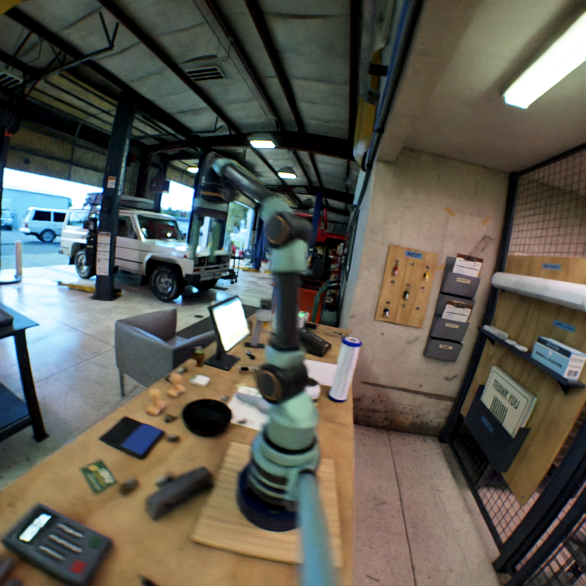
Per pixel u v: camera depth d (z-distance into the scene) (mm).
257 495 401
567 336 895
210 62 2982
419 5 526
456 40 552
